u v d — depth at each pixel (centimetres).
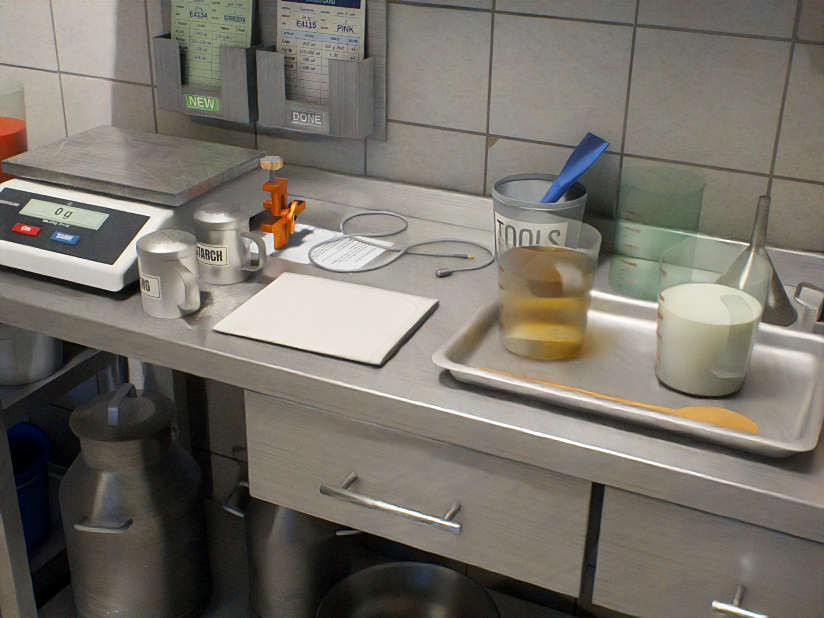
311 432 122.5
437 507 118.6
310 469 124.8
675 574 108.4
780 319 131.7
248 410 125.5
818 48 132.2
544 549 114.4
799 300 130.2
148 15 173.6
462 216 160.4
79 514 163.8
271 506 167.0
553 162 153.0
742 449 105.5
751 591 105.3
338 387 117.4
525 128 152.9
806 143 137.1
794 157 138.4
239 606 180.2
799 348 123.9
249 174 155.9
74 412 167.2
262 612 173.6
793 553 101.7
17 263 140.4
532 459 109.9
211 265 139.2
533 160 154.2
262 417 124.9
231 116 166.5
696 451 105.9
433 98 157.3
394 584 166.6
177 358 126.4
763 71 136.0
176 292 129.6
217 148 157.6
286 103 161.3
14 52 189.1
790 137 137.6
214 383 198.7
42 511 199.2
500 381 114.4
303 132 169.3
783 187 140.4
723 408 113.4
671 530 106.6
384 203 165.5
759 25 134.1
